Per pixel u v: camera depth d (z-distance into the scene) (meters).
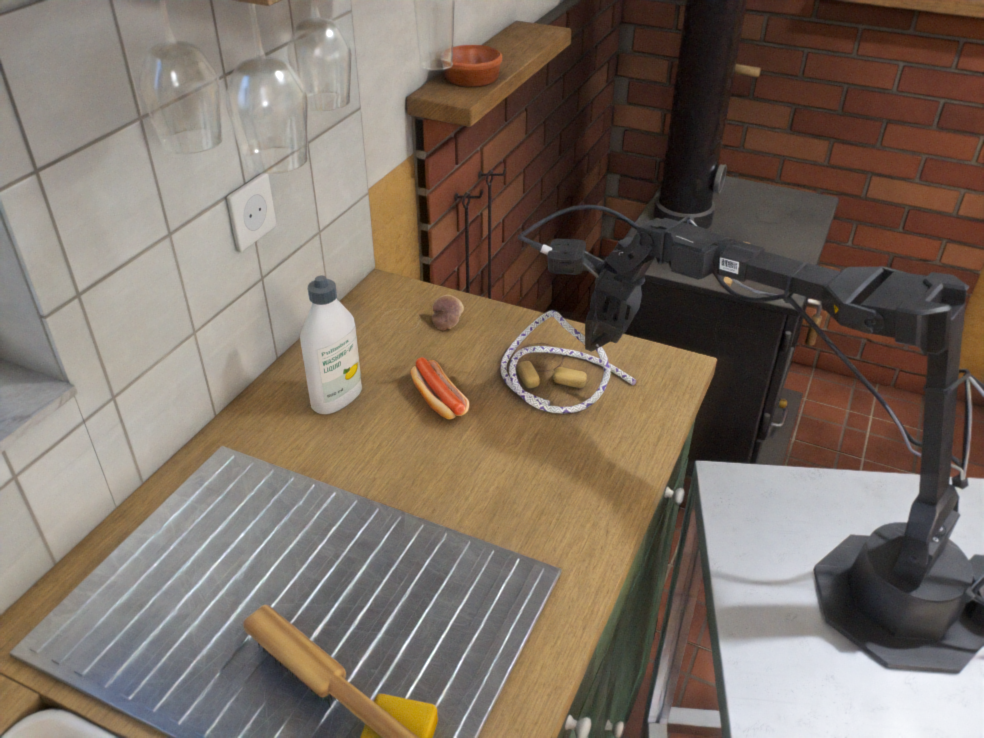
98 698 0.926
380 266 1.637
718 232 2.070
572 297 2.770
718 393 2.052
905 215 2.447
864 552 1.115
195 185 1.118
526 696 0.937
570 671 0.961
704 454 2.174
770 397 2.057
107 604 1.013
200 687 0.931
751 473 1.327
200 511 1.125
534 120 2.069
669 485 1.357
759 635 1.104
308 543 1.090
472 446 1.238
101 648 0.968
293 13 1.203
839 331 2.722
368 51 1.411
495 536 1.110
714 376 2.030
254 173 1.218
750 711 1.023
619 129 2.663
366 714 0.856
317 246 1.411
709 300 1.928
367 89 1.438
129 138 0.999
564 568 1.071
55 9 0.870
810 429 2.602
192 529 1.107
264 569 1.053
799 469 1.334
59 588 1.045
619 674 1.446
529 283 2.347
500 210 2.025
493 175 1.842
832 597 1.139
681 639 1.562
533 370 1.337
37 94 0.877
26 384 1.008
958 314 0.919
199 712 0.913
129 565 1.062
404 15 1.481
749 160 2.537
